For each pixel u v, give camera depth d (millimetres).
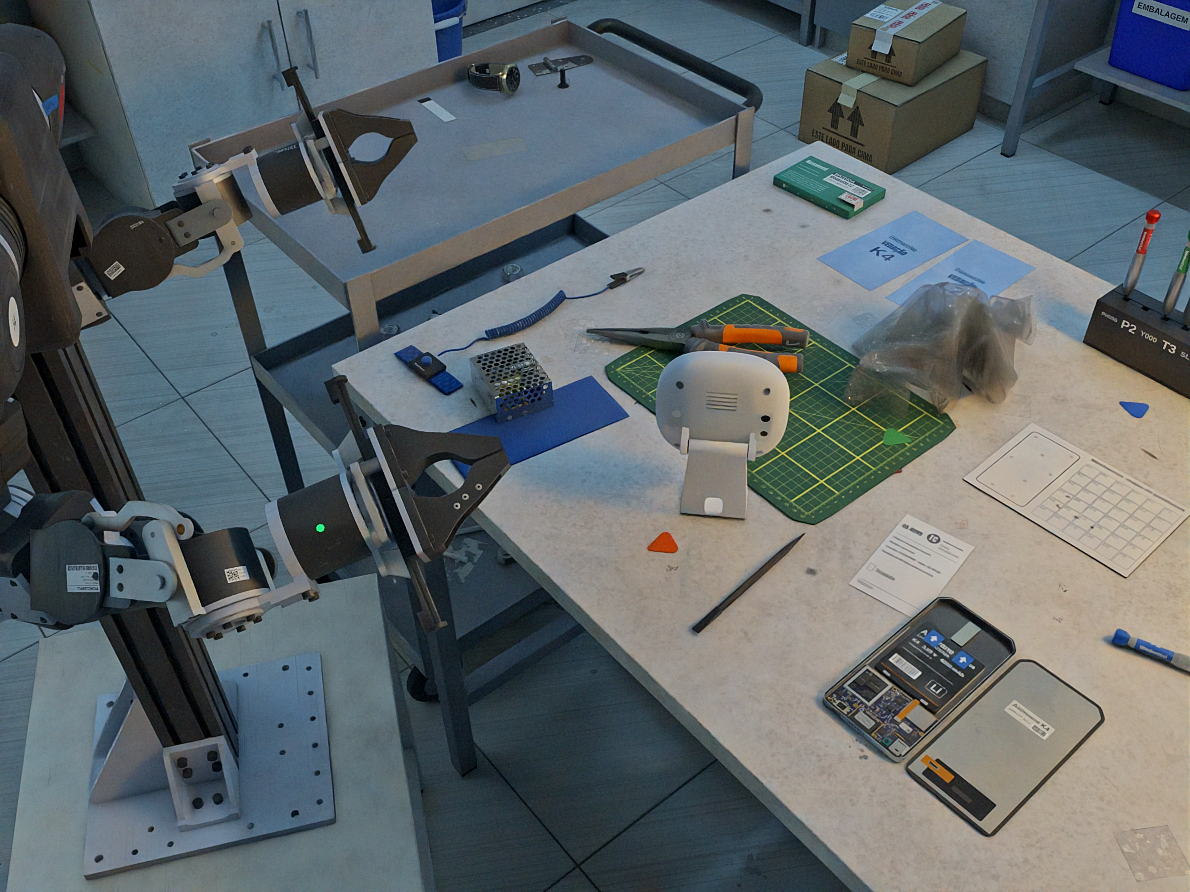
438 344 1234
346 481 707
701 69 1622
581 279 1317
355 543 703
